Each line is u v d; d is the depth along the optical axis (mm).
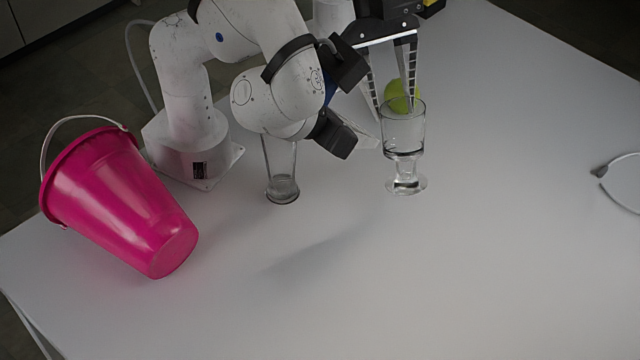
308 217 1237
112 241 1088
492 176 1294
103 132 1095
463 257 1194
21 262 1179
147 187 1089
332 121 967
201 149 1217
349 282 1164
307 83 851
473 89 1422
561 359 1090
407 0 1005
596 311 1138
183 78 1111
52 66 2711
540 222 1237
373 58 1470
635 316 1134
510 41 1505
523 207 1255
